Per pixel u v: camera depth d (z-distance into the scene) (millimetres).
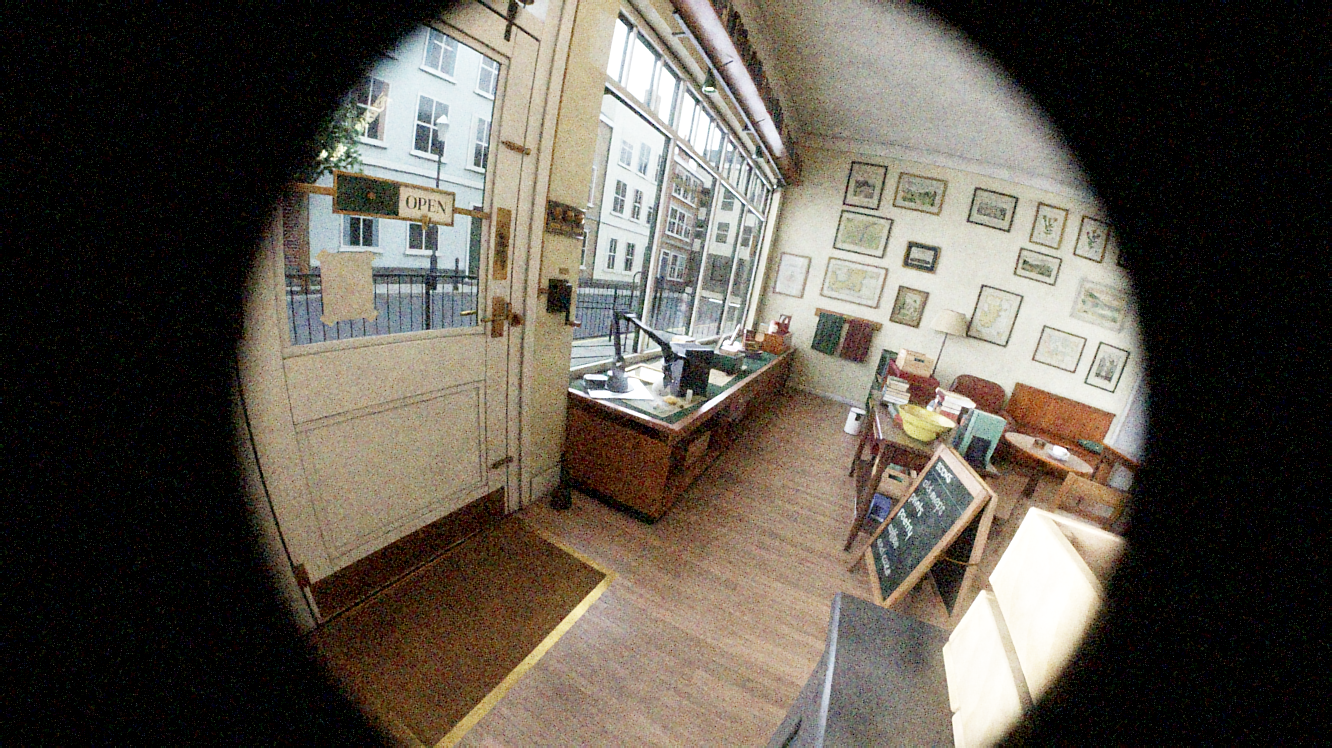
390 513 1243
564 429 2094
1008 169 3664
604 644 1290
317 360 892
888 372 3847
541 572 1548
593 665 1201
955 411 2136
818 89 3335
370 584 1195
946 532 1295
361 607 1144
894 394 2574
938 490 1486
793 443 3508
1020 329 4108
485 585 1410
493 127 1164
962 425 1791
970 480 1296
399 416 1196
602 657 1238
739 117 2917
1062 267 3722
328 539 1027
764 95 2767
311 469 942
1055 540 184
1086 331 3747
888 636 280
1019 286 4003
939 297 4454
